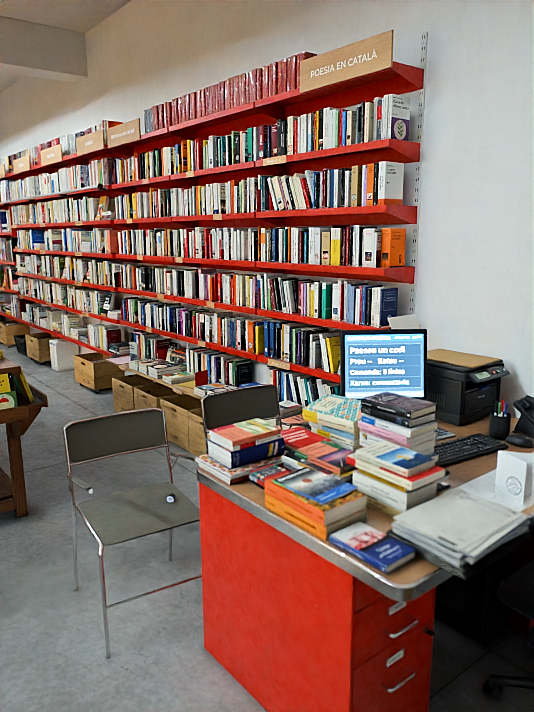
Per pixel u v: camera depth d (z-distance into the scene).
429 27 2.731
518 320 2.581
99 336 5.729
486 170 2.604
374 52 2.678
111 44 5.262
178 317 4.540
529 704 1.964
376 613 1.609
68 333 6.411
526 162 2.459
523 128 2.450
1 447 4.379
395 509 1.690
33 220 6.858
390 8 2.886
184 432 4.257
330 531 1.581
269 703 1.923
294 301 3.461
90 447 2.515
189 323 4.411
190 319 4.392
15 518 3.279
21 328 8.271
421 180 2.879
